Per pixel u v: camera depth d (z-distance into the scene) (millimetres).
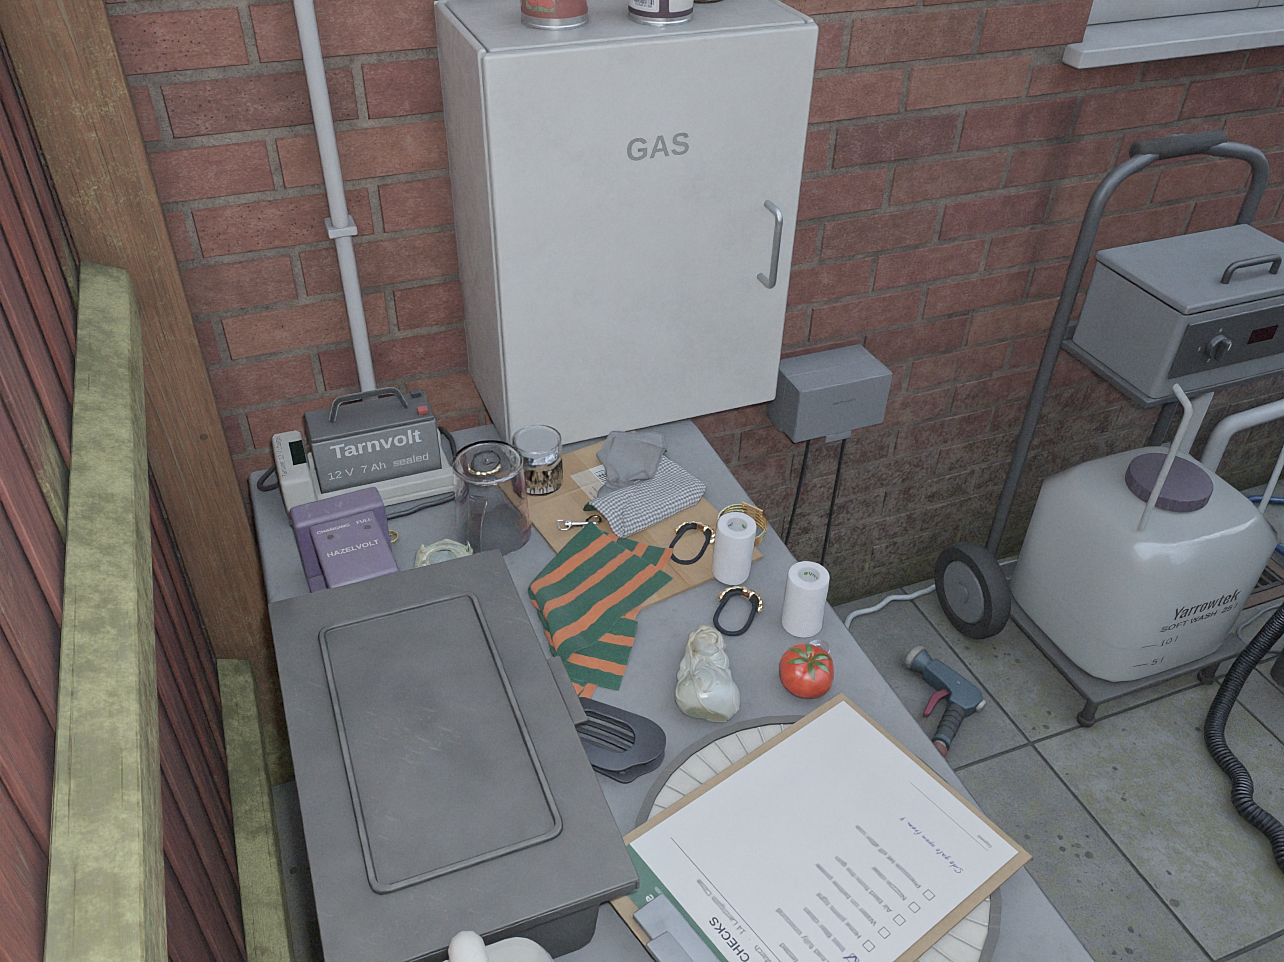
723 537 1164
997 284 1847
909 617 2207
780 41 1182
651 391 1411
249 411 1457
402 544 1253
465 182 1279
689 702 1035
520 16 1184
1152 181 1839
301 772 848
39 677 688
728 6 1236
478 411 1599
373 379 1460
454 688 919
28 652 677
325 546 1108
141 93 1174
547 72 1105
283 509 1300
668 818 931
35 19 1058
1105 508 1849
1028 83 1620
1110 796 1866
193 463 1417
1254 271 1649
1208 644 1949
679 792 959
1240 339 1639
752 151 1252
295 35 1197
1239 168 1900
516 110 1116
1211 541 1791
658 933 839
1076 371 2068
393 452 1289
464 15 1183
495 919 752
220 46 1176
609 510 1272
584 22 1157
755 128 1235
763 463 1893
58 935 583
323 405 1491
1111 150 1762
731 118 1216
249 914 1310
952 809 944
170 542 1478
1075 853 1775
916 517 2153
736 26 1173
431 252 1415
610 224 1239
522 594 1191
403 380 1519
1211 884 1735
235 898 1333
